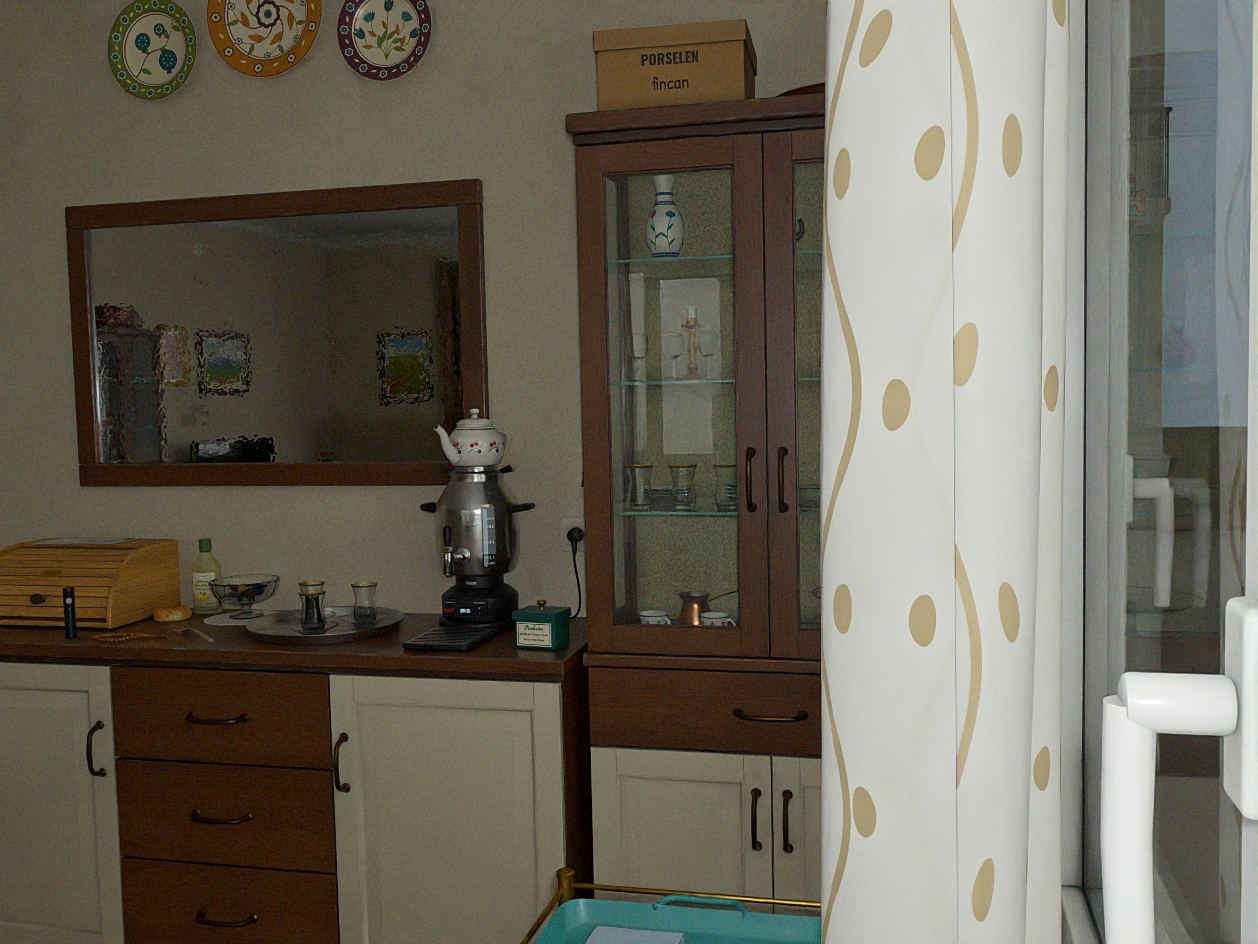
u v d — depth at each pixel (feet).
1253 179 1.372
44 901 9.002
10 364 10.530
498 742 8.032
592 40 9.087
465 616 8.795
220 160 9.900
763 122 7.509
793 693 7.727
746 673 7.791
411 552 9.751
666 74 7.837
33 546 9.981
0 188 10.422
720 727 7.859
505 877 8.092
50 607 9.389
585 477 7.952
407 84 9.464
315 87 9.652
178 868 8.696
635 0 8.987
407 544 9.754
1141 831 1.345
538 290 9.333
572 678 8.186
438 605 9.729
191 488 10.191
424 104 9.443
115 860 8.820
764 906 7.877
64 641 8.849
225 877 8.608
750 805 7.849
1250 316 1.388
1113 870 1.360
